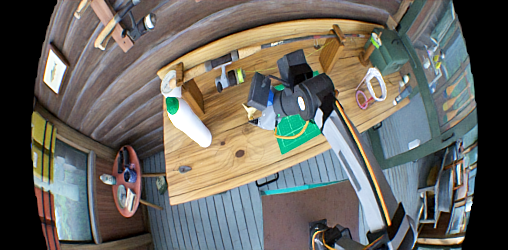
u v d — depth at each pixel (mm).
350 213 486
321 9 571
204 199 1273
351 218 481
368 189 148
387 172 1221
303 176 1286
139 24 300
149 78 599
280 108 360
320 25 627
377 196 125
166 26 434
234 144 549
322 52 570
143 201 960
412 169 1177
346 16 613
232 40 597
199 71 416
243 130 559
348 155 180
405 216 104
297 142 538
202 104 570
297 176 1288
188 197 510
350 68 612
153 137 1083
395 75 608
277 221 502
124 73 483
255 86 344
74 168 407
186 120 354
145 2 304
